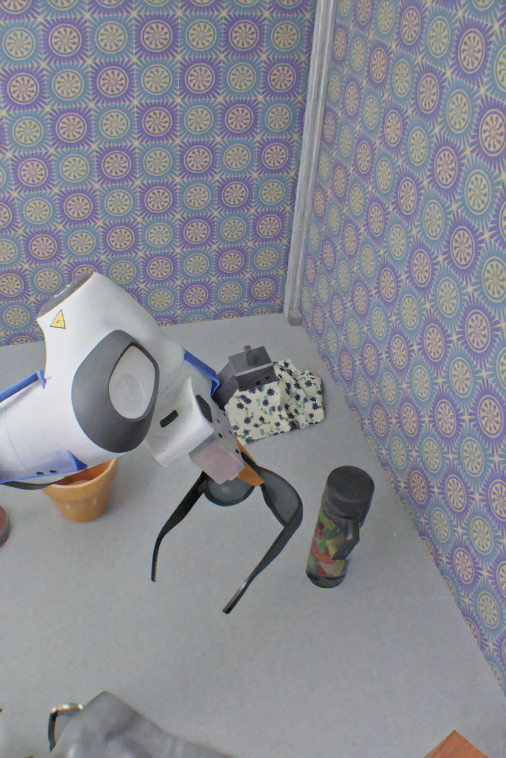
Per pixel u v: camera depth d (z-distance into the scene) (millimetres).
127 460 1098
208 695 782
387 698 788
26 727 720
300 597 910
